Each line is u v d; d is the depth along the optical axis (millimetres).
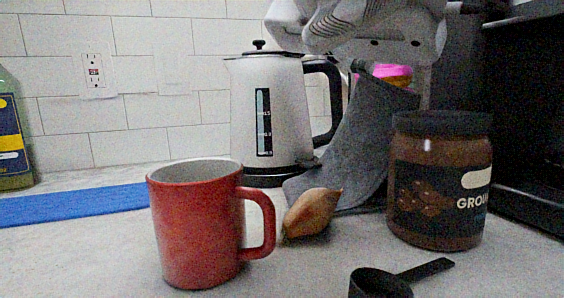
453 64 391
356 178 404
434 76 424
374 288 224
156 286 252
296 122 488
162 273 256
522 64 380
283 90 472
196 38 652
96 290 250
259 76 464
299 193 419
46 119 601
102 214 399
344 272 261
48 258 300
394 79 496
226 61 498
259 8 678
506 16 331
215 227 235
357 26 240
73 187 518
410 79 514
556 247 287
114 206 416
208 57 667
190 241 231
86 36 593
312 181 451
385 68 509
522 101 393
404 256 282
